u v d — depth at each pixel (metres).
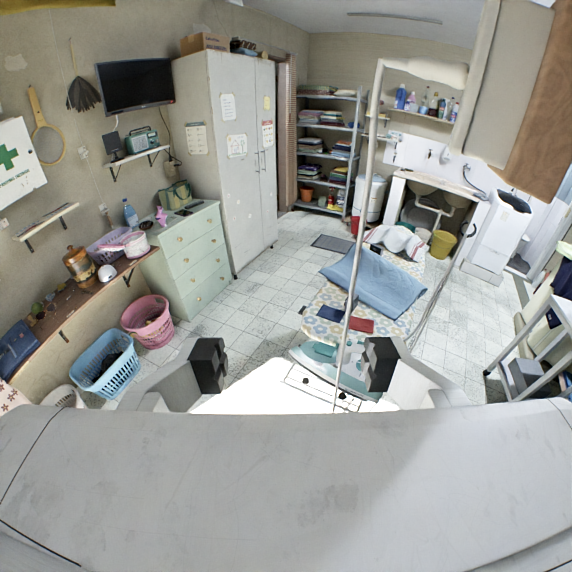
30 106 0.439
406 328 0.822
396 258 1.093
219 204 1.692
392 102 2.031
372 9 0.887
